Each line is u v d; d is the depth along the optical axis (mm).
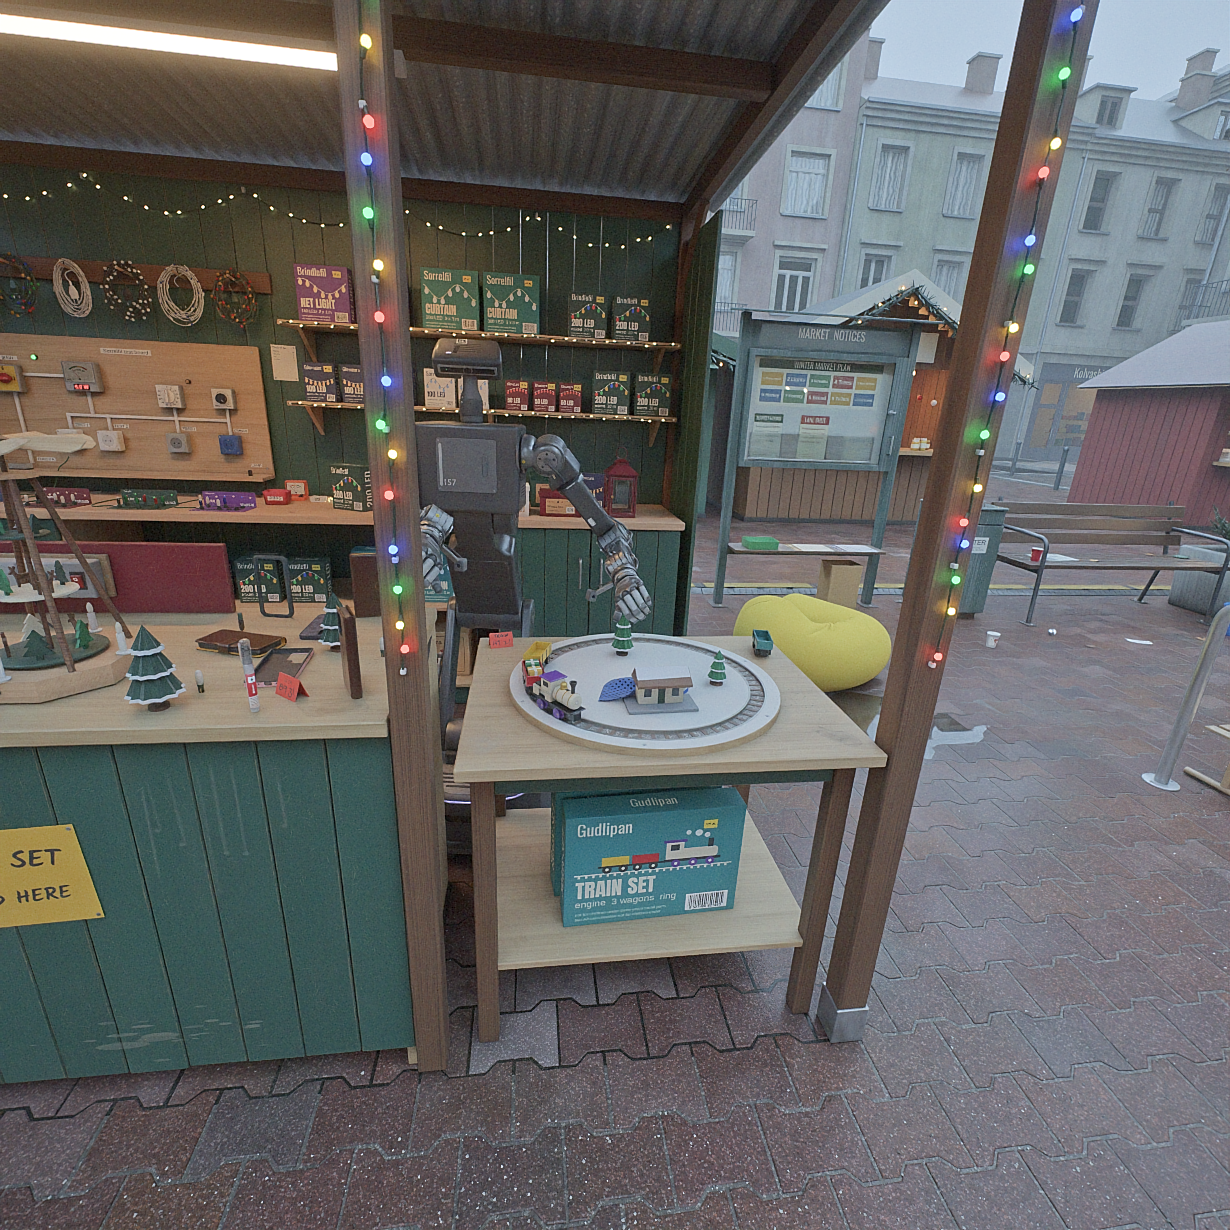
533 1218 1111
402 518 940
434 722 1604
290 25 1615
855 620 3378
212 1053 1256
